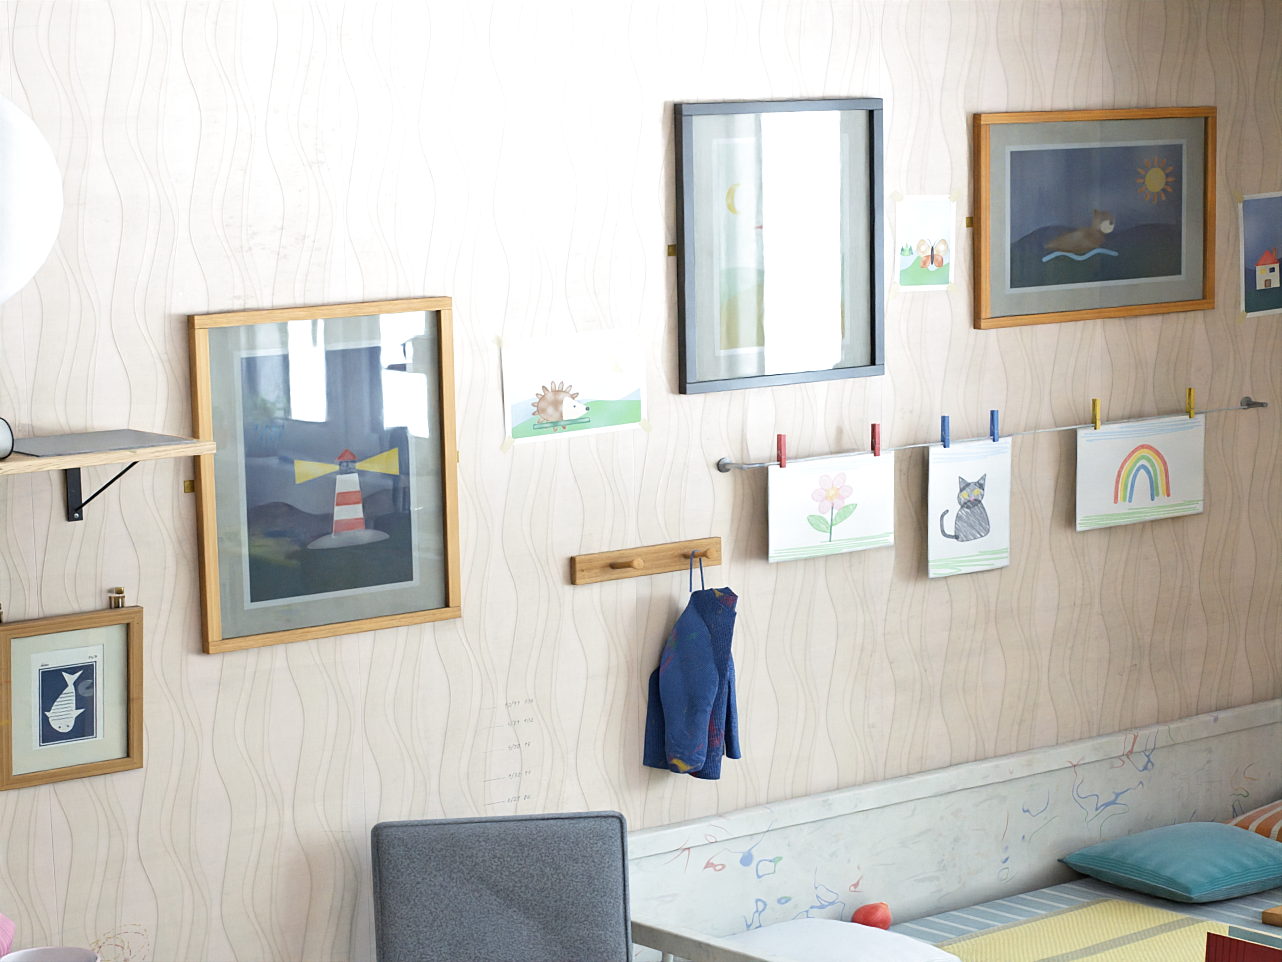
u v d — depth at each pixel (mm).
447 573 5506
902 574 6194
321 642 5389
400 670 5497
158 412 5132
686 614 5808
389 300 5365
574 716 5747
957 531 6204
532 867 5460
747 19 5759
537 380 5585
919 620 6240
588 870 5477
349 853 5487
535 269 5550
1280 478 6841
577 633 5723
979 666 6360
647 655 5830
